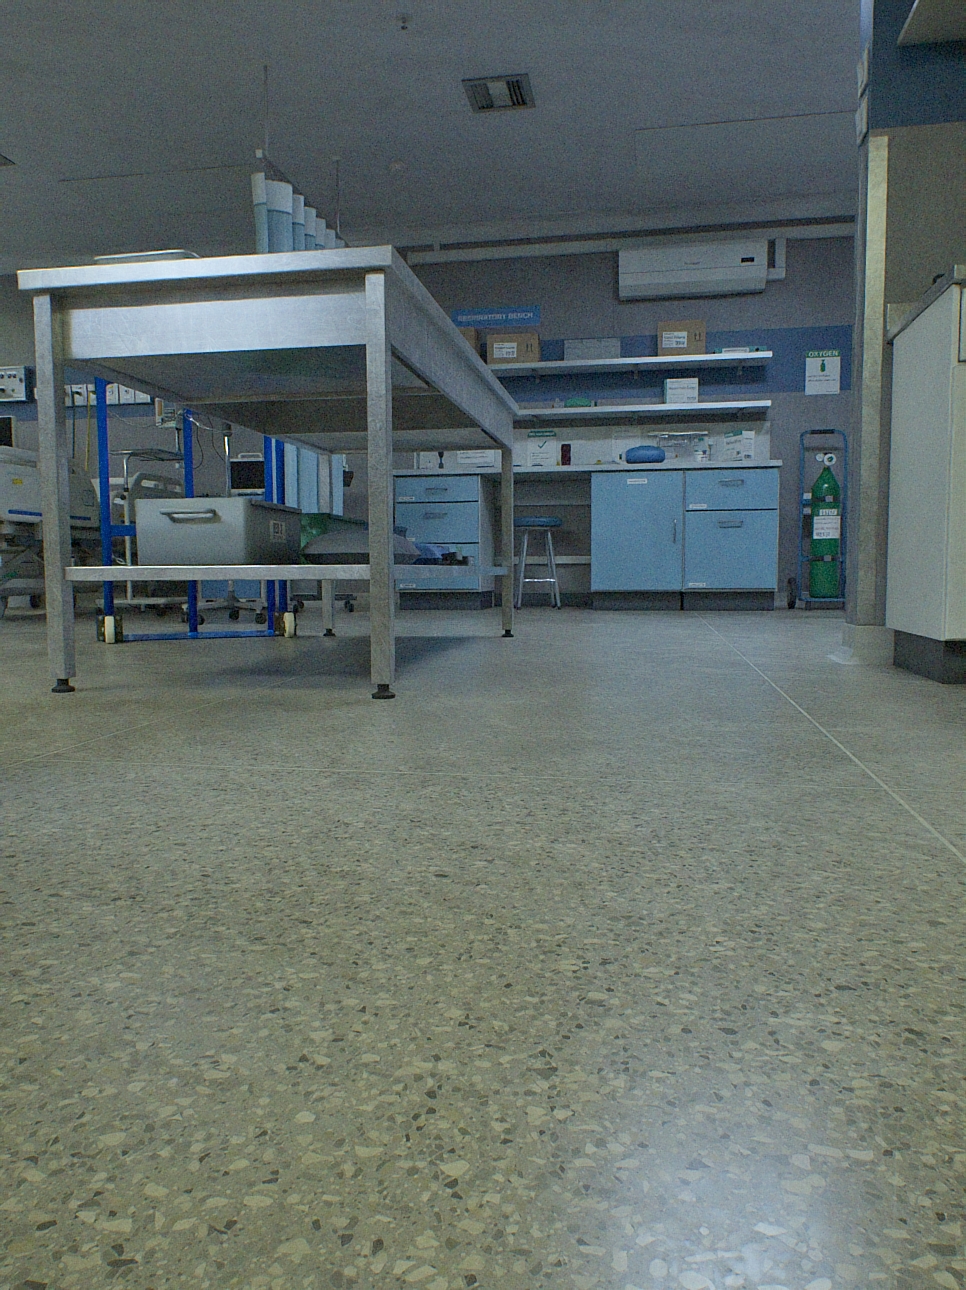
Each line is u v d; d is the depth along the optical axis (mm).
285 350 1960
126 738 1443
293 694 1948
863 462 2495
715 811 989
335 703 1812
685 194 5829
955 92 2388
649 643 3232
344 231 6394
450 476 5914
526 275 6290
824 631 3793
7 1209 377
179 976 593
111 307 1951
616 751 1318
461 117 4821
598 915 693
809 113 4800
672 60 4292
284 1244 356
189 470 3780
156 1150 415
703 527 5642
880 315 2459
